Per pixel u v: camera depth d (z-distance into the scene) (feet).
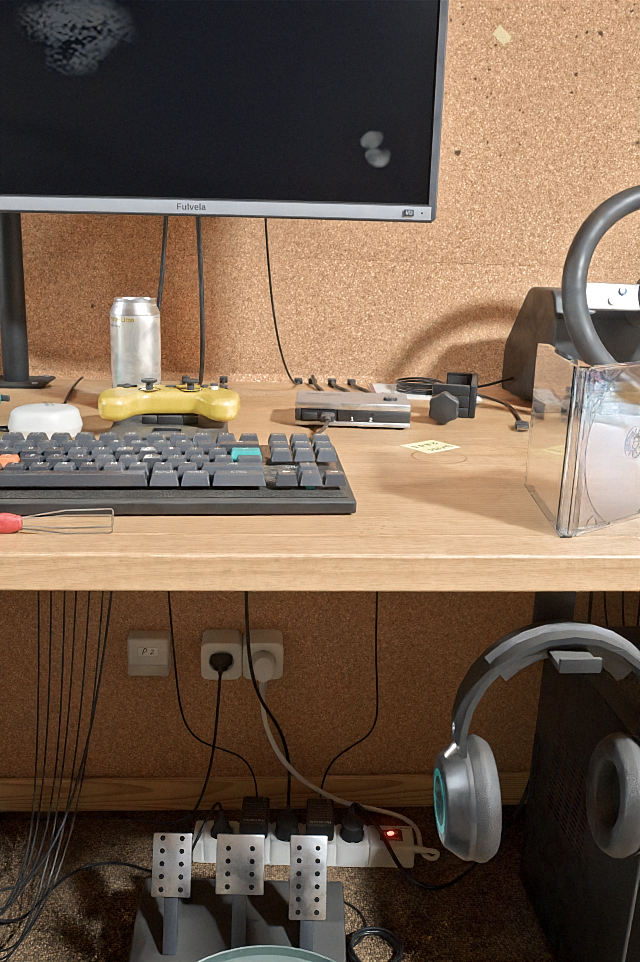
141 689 4.668
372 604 4.618
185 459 2.300
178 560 1.879
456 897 4.229
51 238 4.002
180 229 4.030
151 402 2.992
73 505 2.082
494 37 3.886
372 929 4.013
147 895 3.847
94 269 4.053
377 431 3.168
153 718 4.721
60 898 4.139
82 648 4.580
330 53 2.956
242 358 4.214
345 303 4.173
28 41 2.999
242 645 4.635
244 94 3.008
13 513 2.072
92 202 3.129
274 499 2.145
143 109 3.040
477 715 4.848
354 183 3.068
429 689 4.782
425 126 3.003
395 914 4.109
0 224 3.726
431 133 3.006
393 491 2.400
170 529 2.030
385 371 4.277
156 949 3.609
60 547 1.890
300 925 3.604
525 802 4.956
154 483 2.149
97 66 3.009
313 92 2.993
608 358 3.260
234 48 2.969
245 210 3.106
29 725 4.685
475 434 3.168
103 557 1.866
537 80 3.949
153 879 3.596
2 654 4.560
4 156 3.110
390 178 3.056
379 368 4.271
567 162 4.058
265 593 4.561
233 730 4.773
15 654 4.565
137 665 4.498
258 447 2.411
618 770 2.200
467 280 4.180
